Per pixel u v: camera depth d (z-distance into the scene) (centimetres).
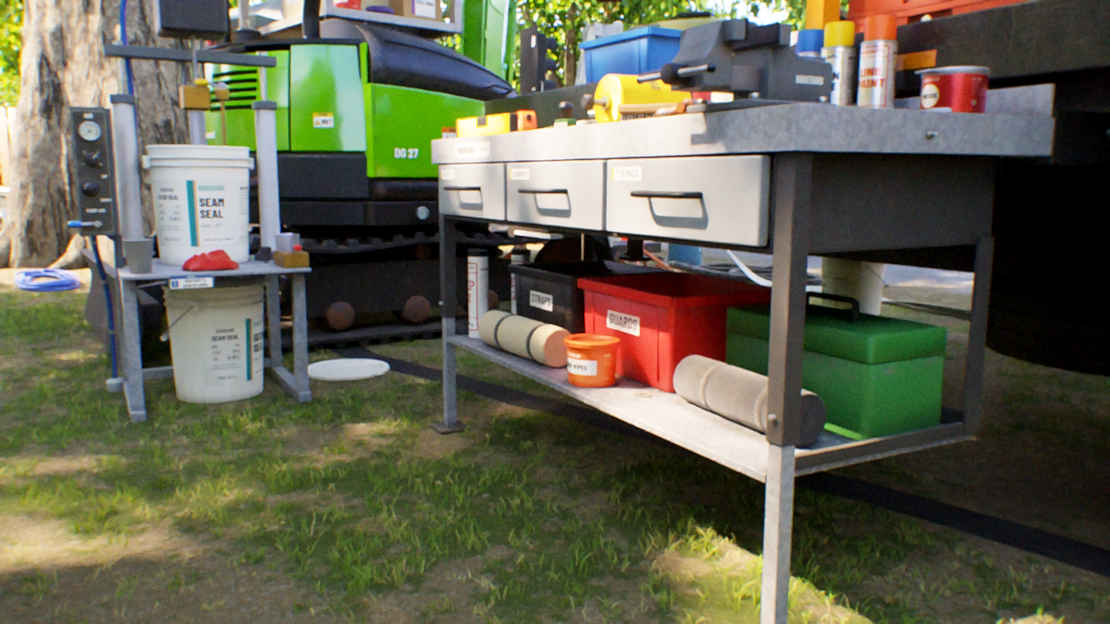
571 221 167.2
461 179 213.5
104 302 380.1
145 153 645.9
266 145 277.7
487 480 198.3
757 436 145.1
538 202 178.6
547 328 197.2
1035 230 224.7
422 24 411.9
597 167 157.5
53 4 651.9
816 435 140.0
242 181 270.0
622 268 235.5
